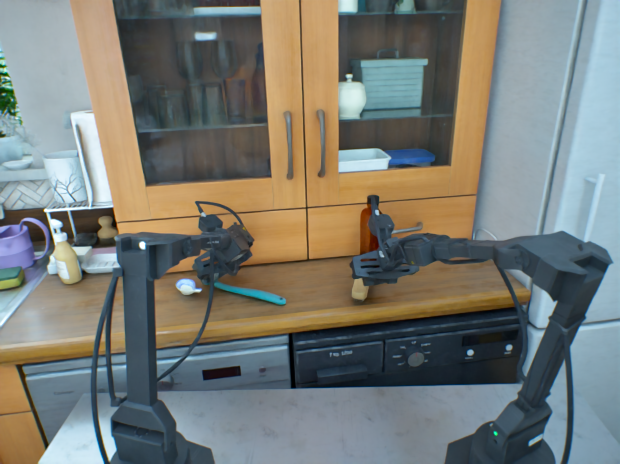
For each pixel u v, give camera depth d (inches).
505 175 46.50
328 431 33.95
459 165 48.77
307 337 41.08
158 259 25.73
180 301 42.96
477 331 43.16
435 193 49.62
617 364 47.14
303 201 47.49
